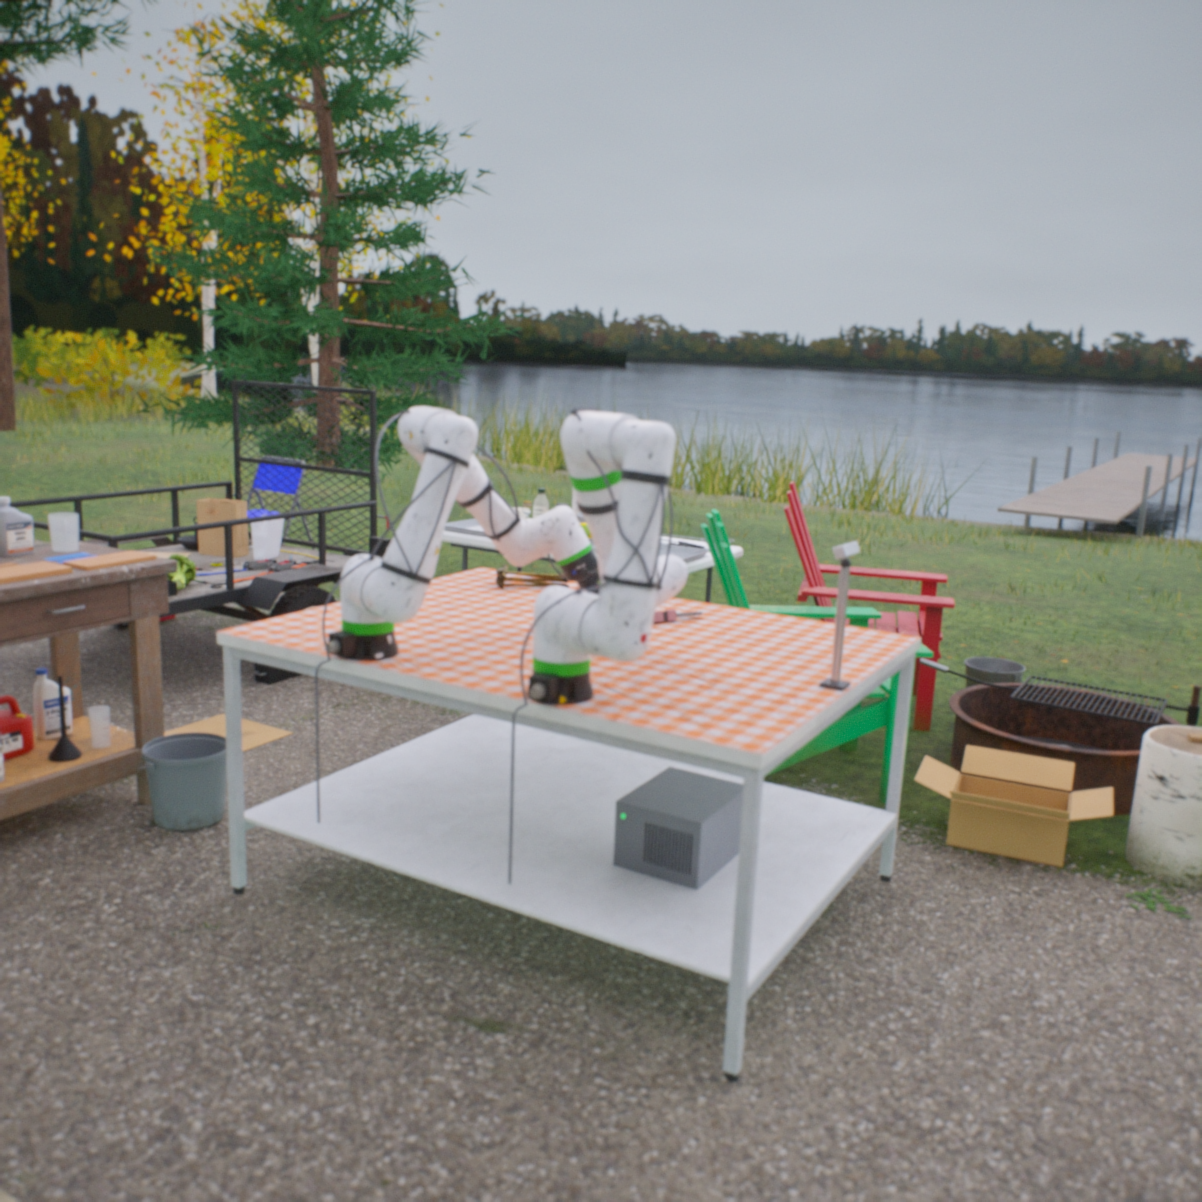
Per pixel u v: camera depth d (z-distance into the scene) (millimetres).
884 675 3086
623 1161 2245
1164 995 2914
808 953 3052
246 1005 2713
